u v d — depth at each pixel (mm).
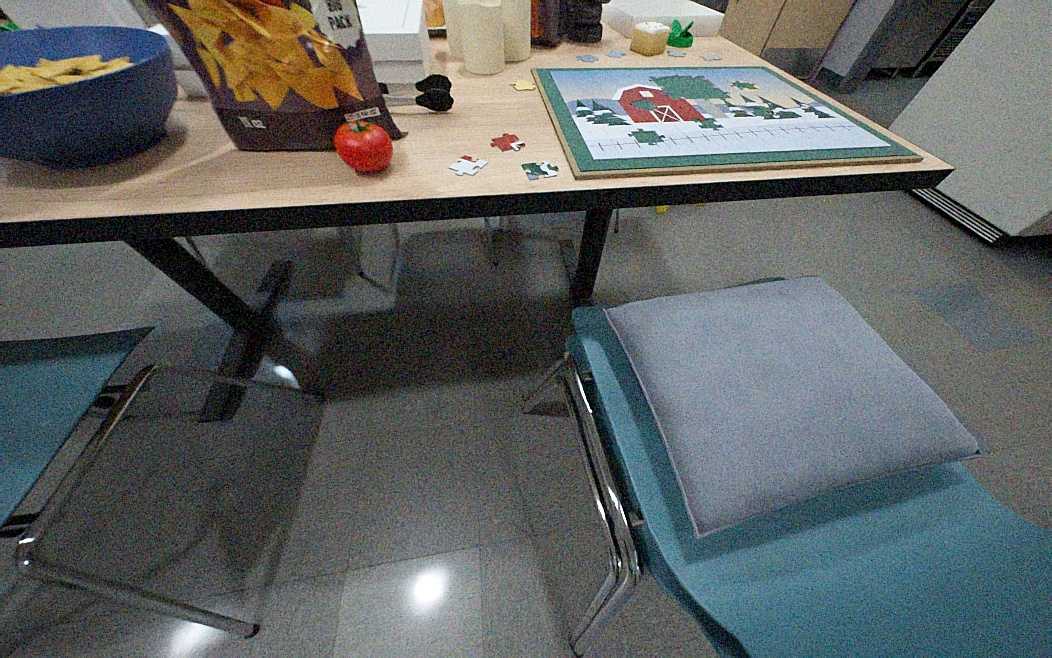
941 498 370
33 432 462
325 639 667
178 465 853
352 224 360
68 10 462
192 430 908
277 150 398
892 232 1581
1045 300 1334
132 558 735
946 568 306
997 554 308
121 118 337
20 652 641
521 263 1360
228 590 708
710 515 305
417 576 733
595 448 411
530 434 933
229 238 1392
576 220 1553
